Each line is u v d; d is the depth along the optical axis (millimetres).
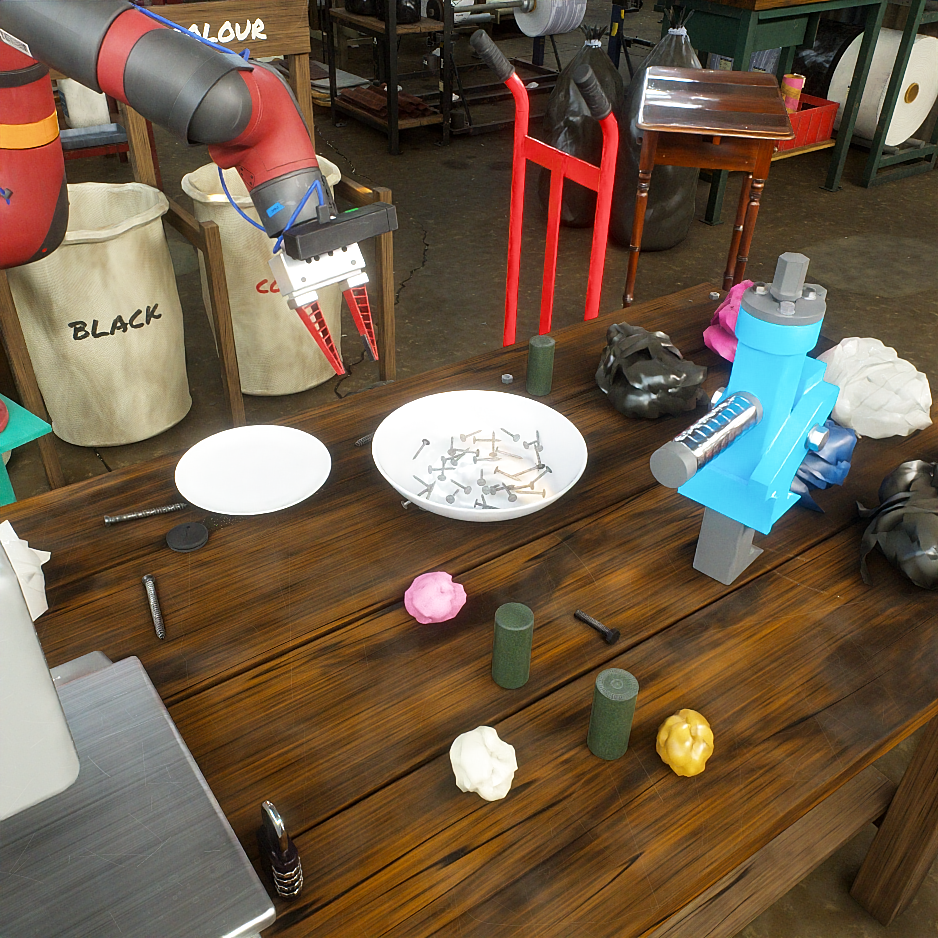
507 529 947
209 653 800
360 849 654
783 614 856
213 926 501
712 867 650
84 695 627
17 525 935
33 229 1233
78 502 968
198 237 2255
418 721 746
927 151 4452
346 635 821
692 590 880
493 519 914
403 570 893
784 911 1459
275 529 939
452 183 4252
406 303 3212
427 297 3255
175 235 3661
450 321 3107
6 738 289
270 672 785
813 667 804
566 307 3216
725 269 3516
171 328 2377
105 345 2259
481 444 1059
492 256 3569
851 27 4360
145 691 630
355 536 933
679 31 3286
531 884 635
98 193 2361
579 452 995
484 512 894
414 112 4645
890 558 880
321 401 2669
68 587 863
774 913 1456
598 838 665
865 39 3929
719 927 1210
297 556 906
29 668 282
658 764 718
